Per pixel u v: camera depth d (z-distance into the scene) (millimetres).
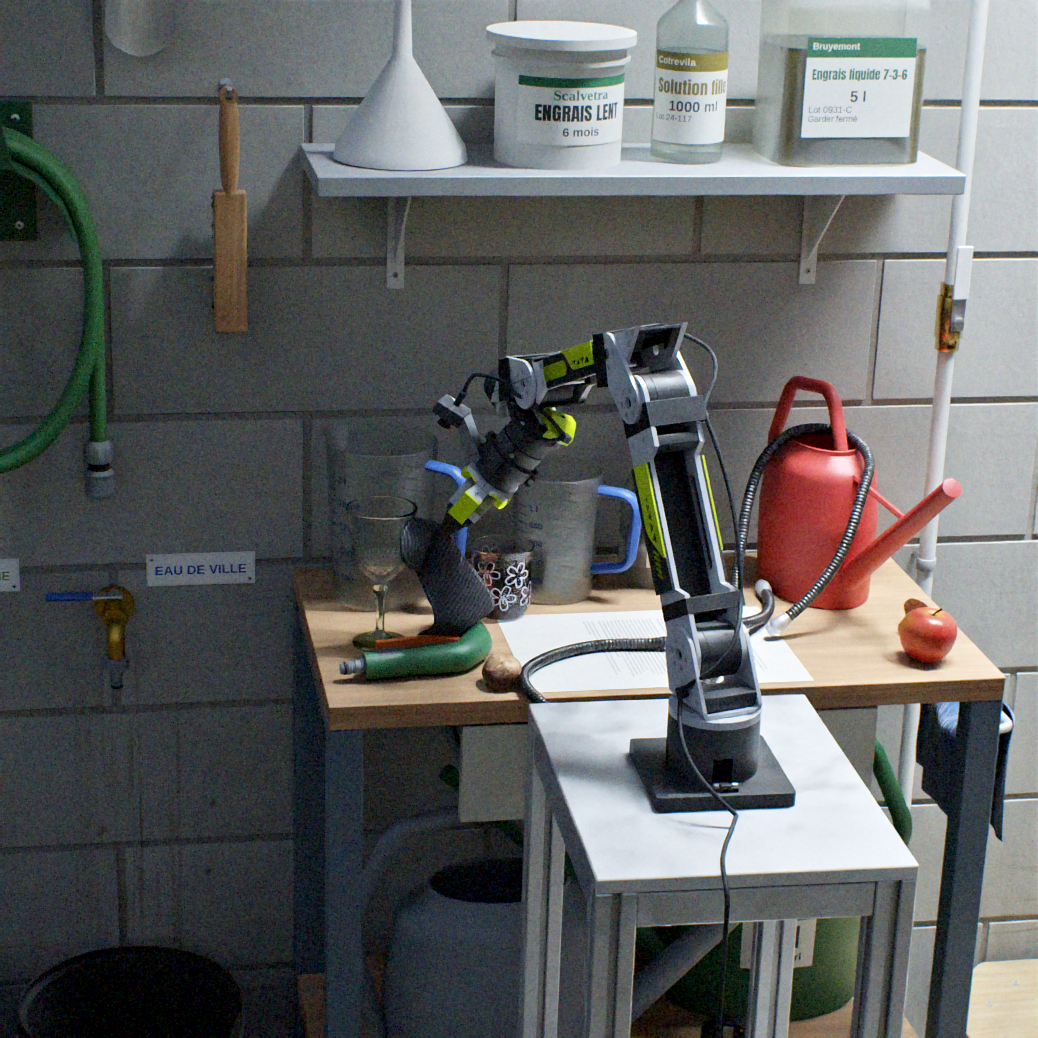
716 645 2289
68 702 3011
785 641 2795
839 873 2168
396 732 3110
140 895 3122
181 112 2785
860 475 2856
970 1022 3228
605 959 2160
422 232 2888
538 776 2496
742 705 2295
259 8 2761
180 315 2868
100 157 2786
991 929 3390
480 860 2856
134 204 2812
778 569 2927
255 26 2767
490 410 2986
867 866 2173
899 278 3024
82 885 3102
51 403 2875
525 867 2558
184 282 2855
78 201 2695
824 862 2177
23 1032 2910
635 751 2364
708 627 2300
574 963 2778
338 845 2626
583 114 2686
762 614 2819
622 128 2890
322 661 2690
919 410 3092
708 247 2963
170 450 2923
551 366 2487
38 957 3125
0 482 2897
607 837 2212
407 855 3175
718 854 2186
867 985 2216
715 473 3069
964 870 2790
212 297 2867
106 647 2891
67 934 3122
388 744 3114
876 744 3033
